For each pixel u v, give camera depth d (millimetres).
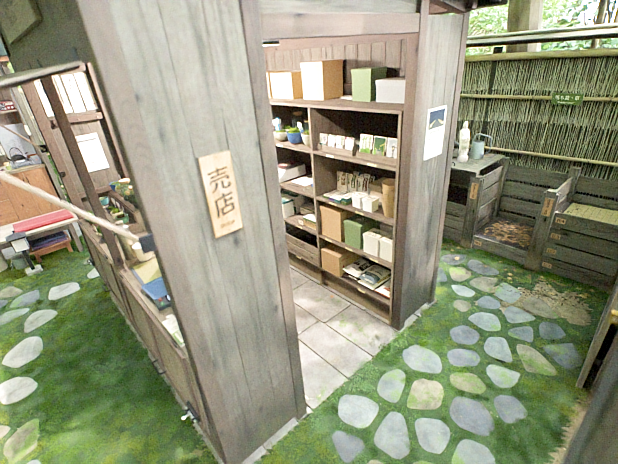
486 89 3660
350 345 2571
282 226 1490
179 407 2207
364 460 1845
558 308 2755
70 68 925
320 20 1302
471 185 3355
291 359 1828
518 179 3649
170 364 1827
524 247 3335
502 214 3909
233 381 1590
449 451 1854
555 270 3101
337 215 2743
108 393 2348
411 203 2169
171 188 1117
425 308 2868
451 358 2394
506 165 3643
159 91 1005
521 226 3698
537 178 3512
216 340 1445
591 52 2928
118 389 2371
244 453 1814
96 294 3386
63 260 4059
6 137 4873
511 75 3452
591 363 2002
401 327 2647
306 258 3322
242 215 1338
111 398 2311
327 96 2641
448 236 3797
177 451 1962
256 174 1323
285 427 2042
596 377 2012
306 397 2205
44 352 2729
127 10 895
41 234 3906
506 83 3508
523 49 3557
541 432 1907
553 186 3433
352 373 2348
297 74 2775
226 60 1110
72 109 2725
